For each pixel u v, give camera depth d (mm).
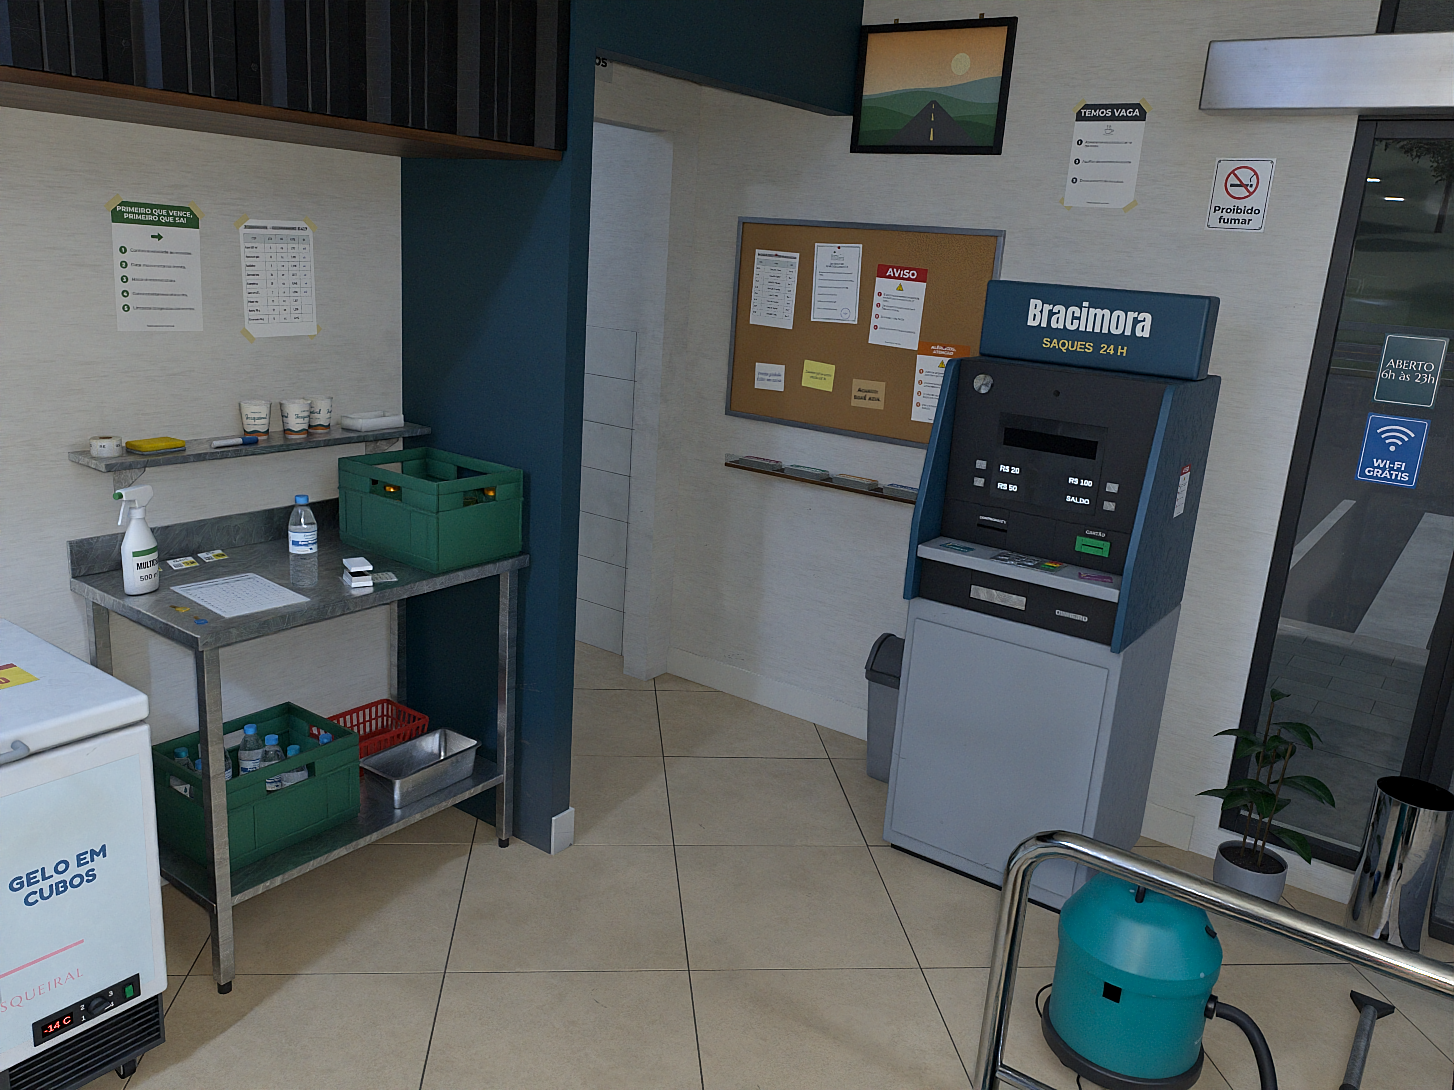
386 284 3212
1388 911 2978
